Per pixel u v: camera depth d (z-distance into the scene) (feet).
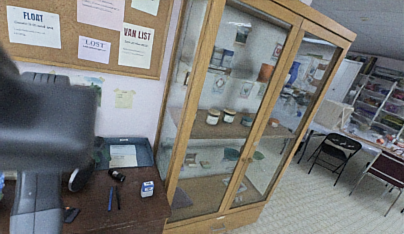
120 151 3.767
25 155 0.244
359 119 16.503
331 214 7.280
